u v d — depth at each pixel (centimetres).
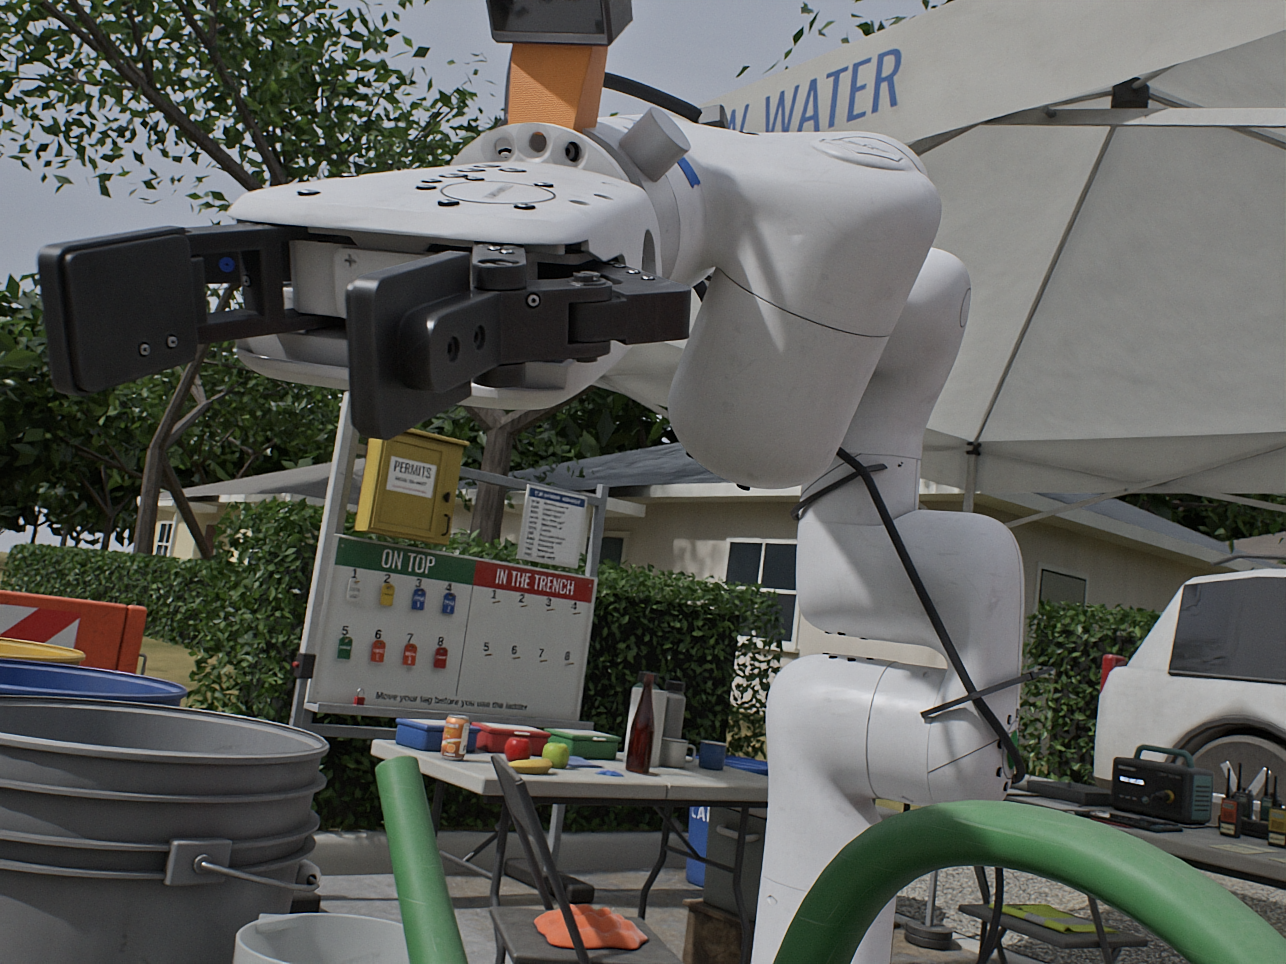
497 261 26.3
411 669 468.7
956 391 489.3
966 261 395.6
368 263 29.8
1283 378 403.7
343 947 68.4
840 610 81.5
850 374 45.3
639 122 38.3
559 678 513.4
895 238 42.8
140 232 26.4
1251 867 336.1
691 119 49.6
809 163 43.1
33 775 63.6
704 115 49.5
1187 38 153.8
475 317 24.5
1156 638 707.4
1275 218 347.3
